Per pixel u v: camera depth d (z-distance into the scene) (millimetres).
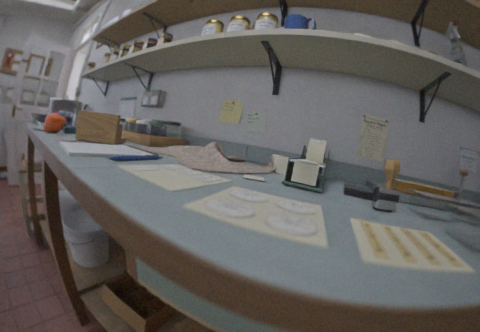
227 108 779
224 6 733
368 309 57
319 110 636
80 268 665
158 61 783
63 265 450
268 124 714
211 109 814
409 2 344
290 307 74
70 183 178
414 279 69
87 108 1378
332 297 70
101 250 768
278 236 135
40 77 1459
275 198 247
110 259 844
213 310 141
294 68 668
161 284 168
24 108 1354
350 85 584
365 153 565
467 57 323
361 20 539
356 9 527
